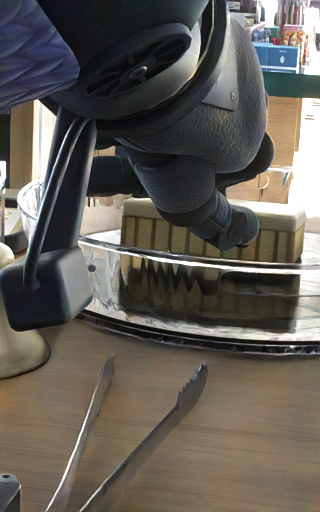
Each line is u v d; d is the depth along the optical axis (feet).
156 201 1.307
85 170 1.029
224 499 1.347
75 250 0.994
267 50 13.490
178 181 1.253
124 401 1.639
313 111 16.360
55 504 1.227
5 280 0.949
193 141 1.202
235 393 1.689
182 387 1.555
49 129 7.169
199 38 0.994
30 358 1.742
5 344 1.723
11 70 0.761
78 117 0.991
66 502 1.306
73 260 0.979
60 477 1.386
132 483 1.379
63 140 0.971
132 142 1.170
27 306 0.949
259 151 1.332
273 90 7.038
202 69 1.048
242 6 15.249
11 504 0.984
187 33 0.824
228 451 1.484
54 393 1.657
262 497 1.356
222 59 1.066
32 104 6.665
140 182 1.420
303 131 14.183
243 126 1.269
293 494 1.367
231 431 1.549
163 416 1.590
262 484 1.391
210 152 1.243
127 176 1.407
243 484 1.389
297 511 1.324
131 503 1.327
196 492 1.363
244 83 1.273
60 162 0.952
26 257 0.918
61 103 0.983
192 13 0.826
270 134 13.629
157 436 1.437
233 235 1.422
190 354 1.851
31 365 1.739
